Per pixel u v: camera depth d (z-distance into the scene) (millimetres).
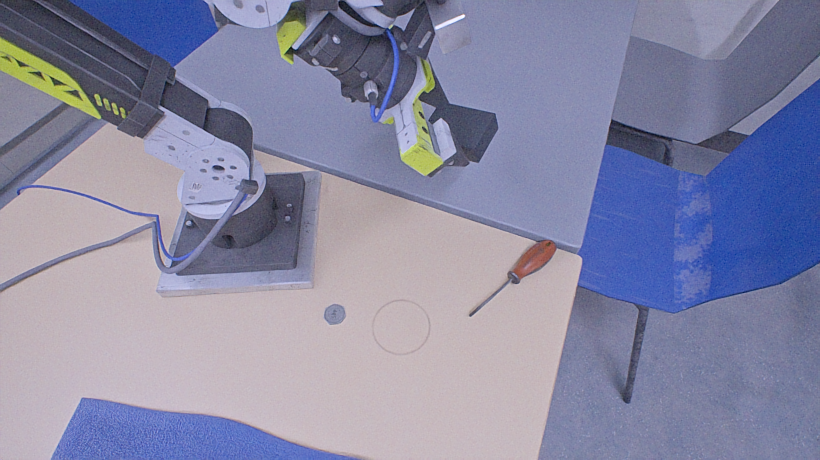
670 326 1246
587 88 720
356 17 335
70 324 480
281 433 415
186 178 414
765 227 735
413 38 355
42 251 536
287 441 405
